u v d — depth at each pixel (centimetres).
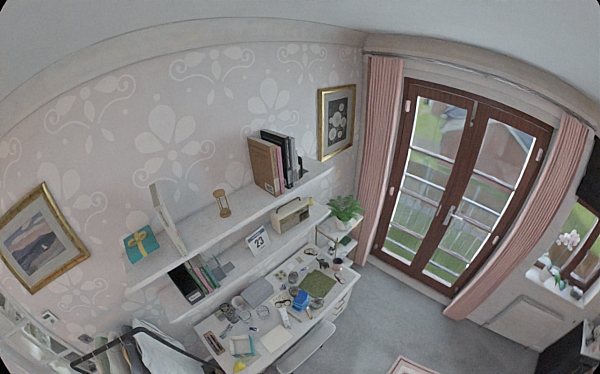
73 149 43.9
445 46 94.7
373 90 140.4
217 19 58.3
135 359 51.2
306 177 116.9
